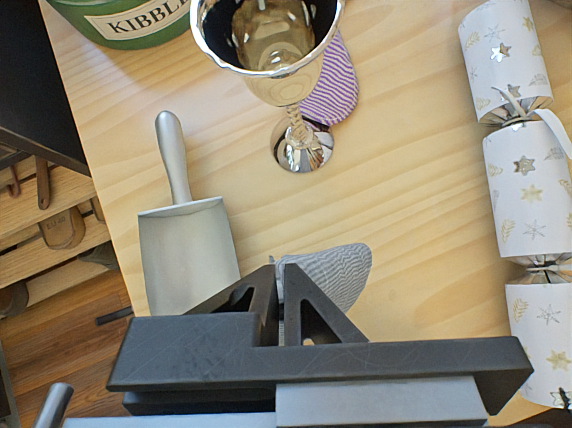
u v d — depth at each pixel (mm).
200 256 327
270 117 343
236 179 337
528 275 265
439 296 300
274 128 338
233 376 74
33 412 939
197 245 329
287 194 329
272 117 343
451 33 334
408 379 74
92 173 357
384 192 319
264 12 201
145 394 83
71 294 978
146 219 311
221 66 161
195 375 75
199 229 330
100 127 364
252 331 81
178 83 361
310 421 69
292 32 214
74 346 954
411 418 68
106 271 948
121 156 356
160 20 340
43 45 457
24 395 949
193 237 331
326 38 158
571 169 303
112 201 349
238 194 335
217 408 84
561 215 249
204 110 353
